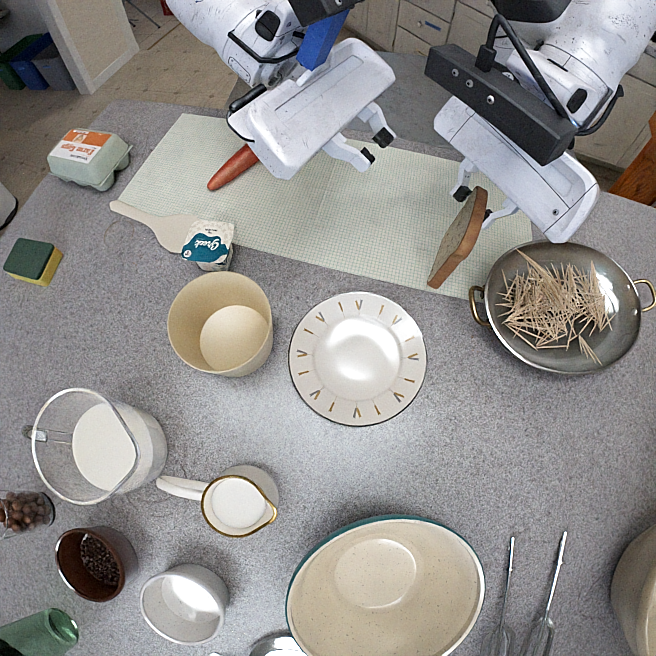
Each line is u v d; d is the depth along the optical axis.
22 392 0.349
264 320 0.415
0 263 0.472
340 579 0.230
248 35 0.298
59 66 2.267
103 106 2.297
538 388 0.341
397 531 0.247
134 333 0.408
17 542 0.221
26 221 0.525
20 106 2.479
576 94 0.212
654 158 0.939
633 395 0.308
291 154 0.295
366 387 0.359
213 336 0.404
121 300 0.436
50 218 0.527
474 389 0.352
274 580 0.236
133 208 0.521
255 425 0.343
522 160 0.296
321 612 0.191
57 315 0.420
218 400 0.360
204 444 0.329
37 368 0.371
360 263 0.459
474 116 0.337
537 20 0.259
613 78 0.219
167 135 0.634
